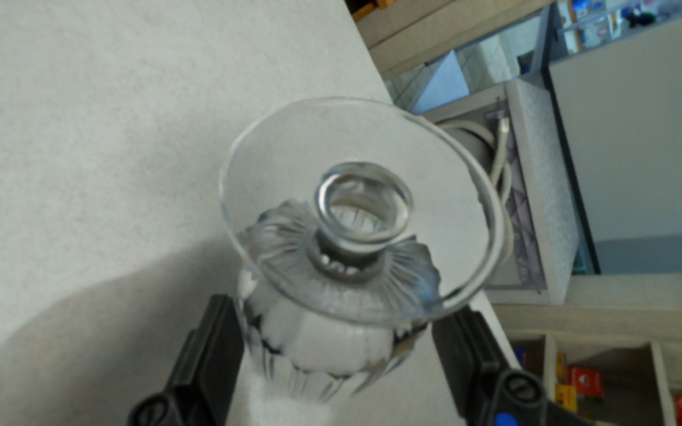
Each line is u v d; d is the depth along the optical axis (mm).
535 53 1531
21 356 129
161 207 176
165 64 188
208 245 192
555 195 1069
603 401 1211
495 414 87
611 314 1118
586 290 1185
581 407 1316
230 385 123
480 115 923
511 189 922
